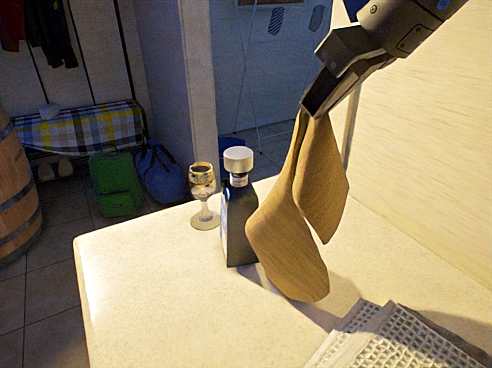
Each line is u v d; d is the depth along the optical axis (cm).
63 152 198.8
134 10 224.1
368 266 50.5
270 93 310.9
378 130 67.9
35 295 148.9
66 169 223.0
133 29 229.0
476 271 57.2
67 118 212.3
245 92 296.8
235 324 42.0
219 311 43.7
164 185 195.3
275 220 39.5
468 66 49.7
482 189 52.7
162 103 224.0
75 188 225.5
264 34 280.3
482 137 50.6
